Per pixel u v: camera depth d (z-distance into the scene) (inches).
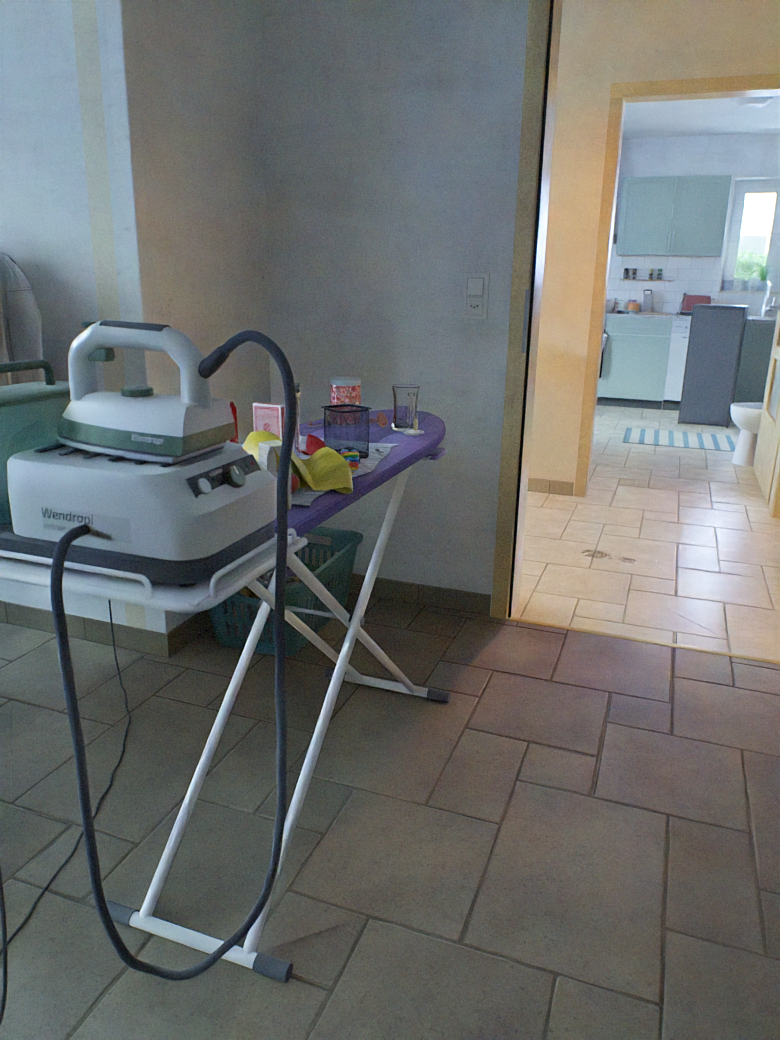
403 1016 48.25
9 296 81.85
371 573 65.31
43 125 79.71
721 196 273.57
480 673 91.43
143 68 77.30
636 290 304.07
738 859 62.22
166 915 55.59
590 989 50.38
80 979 50.28
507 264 93.90
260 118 98.83
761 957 53.04
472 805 68.16
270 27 95.96
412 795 69.33
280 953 52.63
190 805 57.85
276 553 36.33
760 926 55.69
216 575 34.16
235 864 60.65
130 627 94.34
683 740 78.62
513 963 52.24
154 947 52.86
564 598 113.98
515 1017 48.33
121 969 51.11
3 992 43.68
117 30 73.96
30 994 49.11
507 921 55.72
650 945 53.88
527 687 88.45
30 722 79.32
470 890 58.54
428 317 99.11
